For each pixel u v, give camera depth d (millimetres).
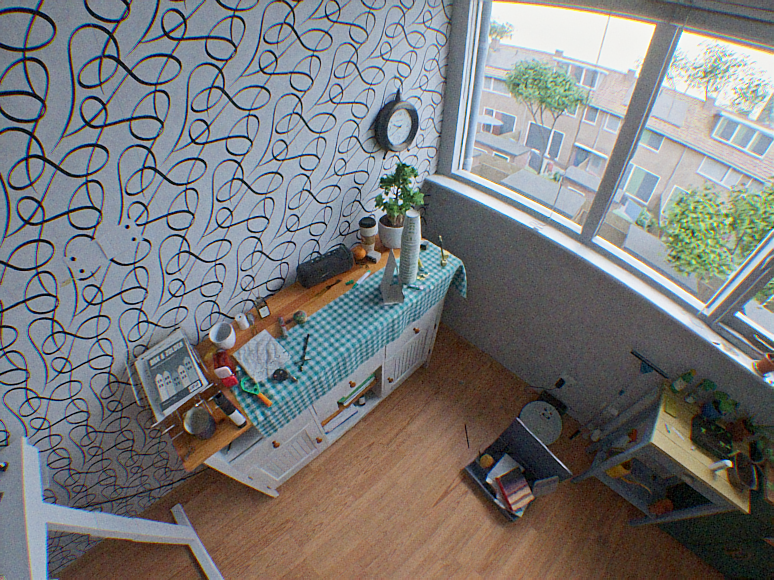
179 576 1099
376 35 928
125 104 534
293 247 1289
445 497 1536
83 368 766
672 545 1124
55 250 564
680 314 989
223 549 1250
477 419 1880
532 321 1750
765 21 387
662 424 989
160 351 916
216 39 597
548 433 1693
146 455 1169
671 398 1060
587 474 1374
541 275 1543
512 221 1431
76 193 549
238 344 1123
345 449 1746
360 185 1373
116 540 1154
